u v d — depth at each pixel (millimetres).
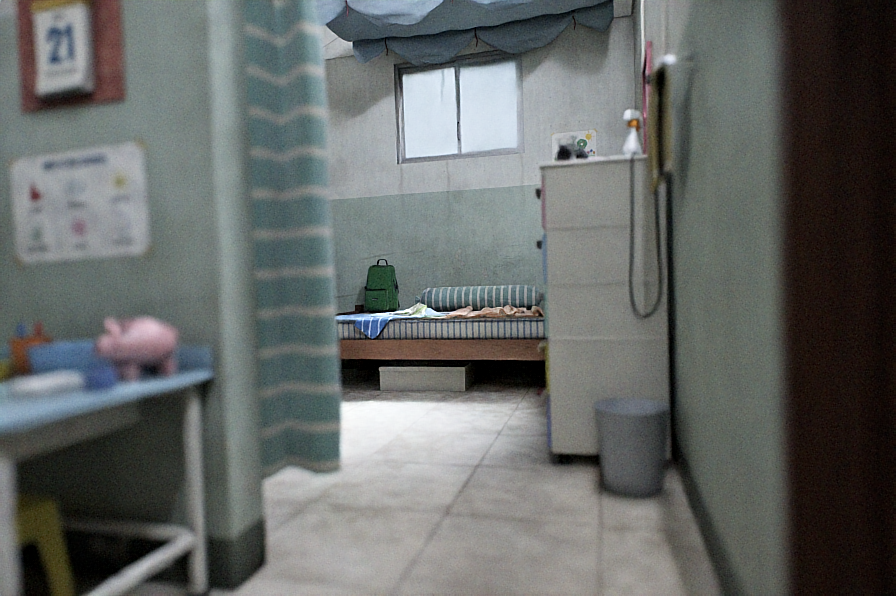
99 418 1072
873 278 610
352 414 2756
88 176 1239
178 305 1193
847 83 609
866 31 603
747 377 881
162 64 1180
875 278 609
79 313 1262
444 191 3991
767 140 747
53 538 1036
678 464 1778
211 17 1153
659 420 1603
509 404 2869
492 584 1182
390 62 4059
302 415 1341
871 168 606
